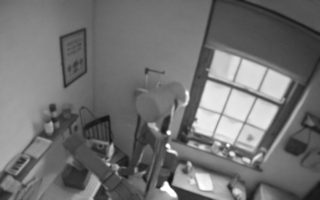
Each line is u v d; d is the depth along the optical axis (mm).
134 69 1913
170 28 1498
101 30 1694
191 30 1449
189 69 1723
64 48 1436
